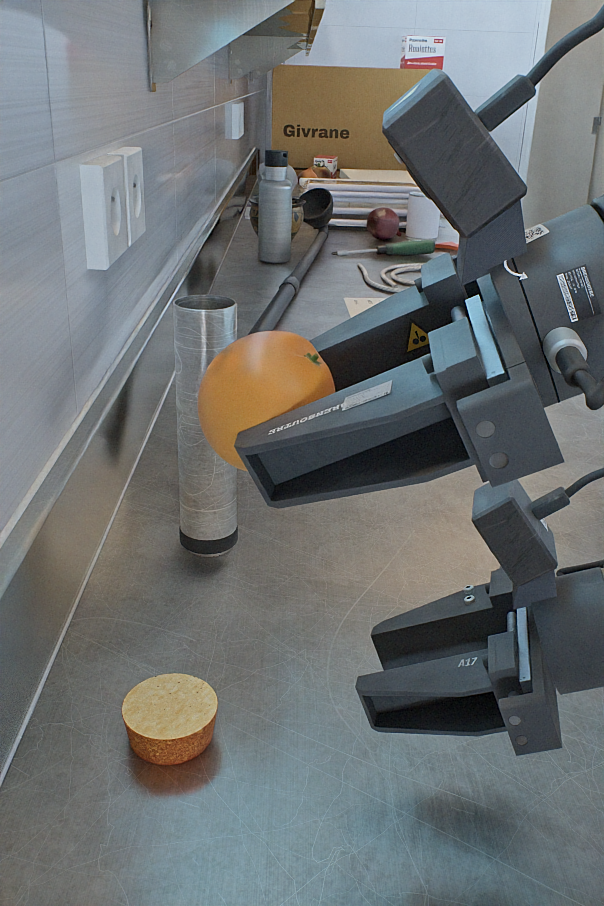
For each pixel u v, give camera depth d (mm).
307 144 3265
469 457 236
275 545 695
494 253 254
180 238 1245
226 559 672
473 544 707
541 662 374
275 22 1459
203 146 1508
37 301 561
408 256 1855
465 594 473
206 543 664
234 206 2035
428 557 686
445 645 458
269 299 1457
